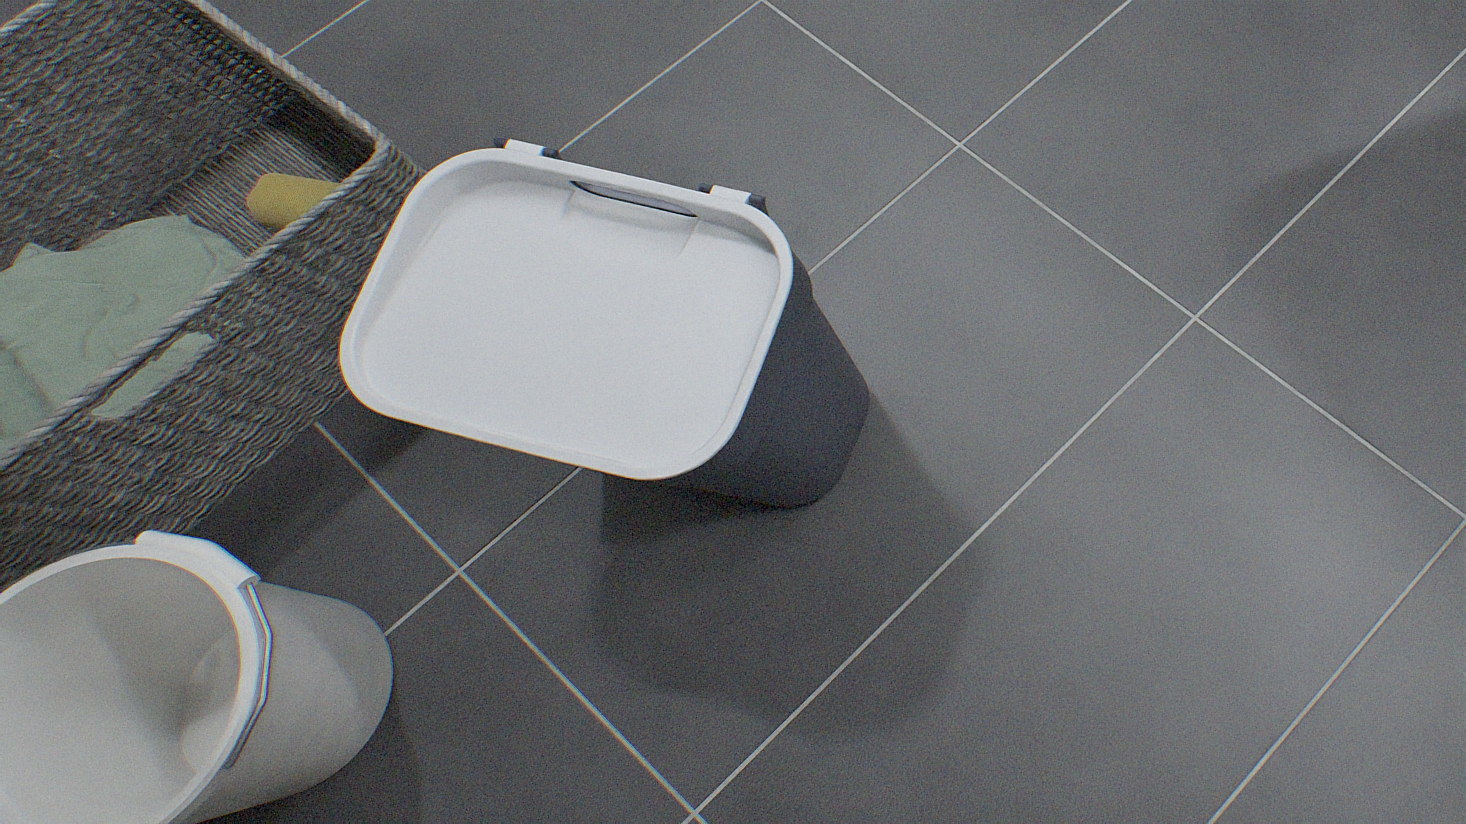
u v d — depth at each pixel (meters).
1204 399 1.049
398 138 1.171
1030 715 0.940
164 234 1.043
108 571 0.822
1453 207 1.126
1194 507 1.008
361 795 0.921
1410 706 0.940
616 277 0.749
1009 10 1.228
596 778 0.924
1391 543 0.994
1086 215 1.127
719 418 0.709
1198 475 1.020
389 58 1.212
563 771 0.927
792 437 0.824
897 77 1.195
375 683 0.927
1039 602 0.977
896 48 1.210
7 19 1.238
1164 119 1.171
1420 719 0.936
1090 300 1.090
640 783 0.922
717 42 1.216
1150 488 1.016
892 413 1.046
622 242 0.763
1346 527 1.000
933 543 0.998
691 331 0.733
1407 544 0.993
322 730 0.863
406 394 0.718
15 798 0.790
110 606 0.859
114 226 1.134
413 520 1.012
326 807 0.918
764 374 0.725
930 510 1.010
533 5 1.238
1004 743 0.932
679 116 1.179
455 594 0.985
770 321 0.712
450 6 1.239
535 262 0.754
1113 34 1.214
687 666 0.959
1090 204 1.132
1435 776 0.918
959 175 1.147
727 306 0.740
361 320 0.726
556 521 1.009
